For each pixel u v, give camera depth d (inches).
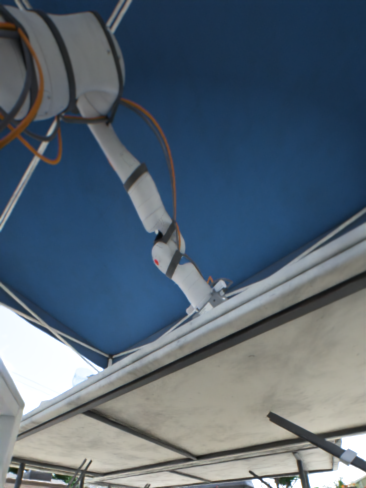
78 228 63.03
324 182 50.32
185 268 25.79
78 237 64.47
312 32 35.26
